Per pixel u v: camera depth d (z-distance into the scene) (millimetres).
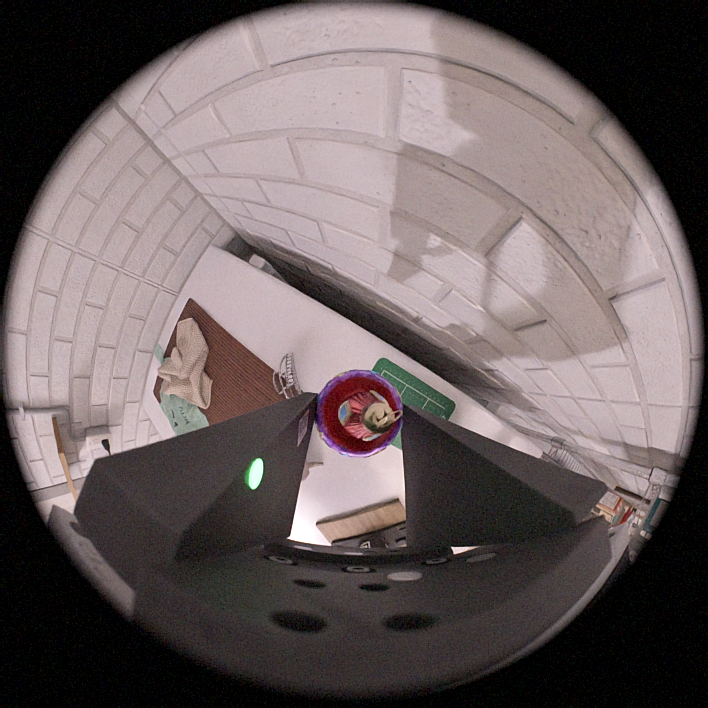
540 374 237
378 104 58
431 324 395
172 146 118
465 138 58
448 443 51
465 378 601
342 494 322
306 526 317
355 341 351
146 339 393
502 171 64
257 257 407
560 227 64
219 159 163
